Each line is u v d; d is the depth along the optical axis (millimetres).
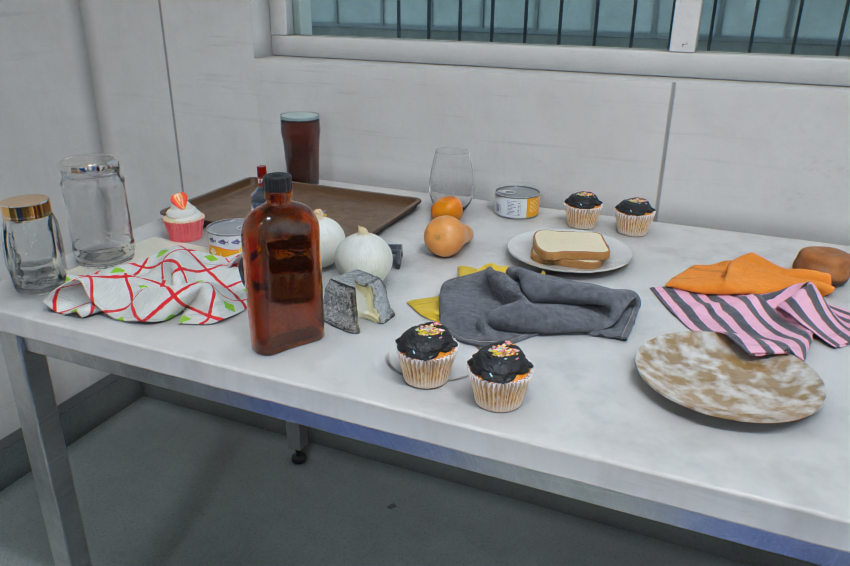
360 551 1603
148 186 1885
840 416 757
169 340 904
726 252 1210
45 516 1179
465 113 1471
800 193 1276
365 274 964
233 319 961
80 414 1975
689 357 859
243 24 1603
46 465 1125
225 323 950
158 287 955
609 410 765
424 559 1582
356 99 1558
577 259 1120
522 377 745
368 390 798
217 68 1672
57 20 1718
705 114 1293
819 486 652
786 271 1094
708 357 859
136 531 1655
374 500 1759
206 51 1667
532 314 908
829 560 672
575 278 1101
